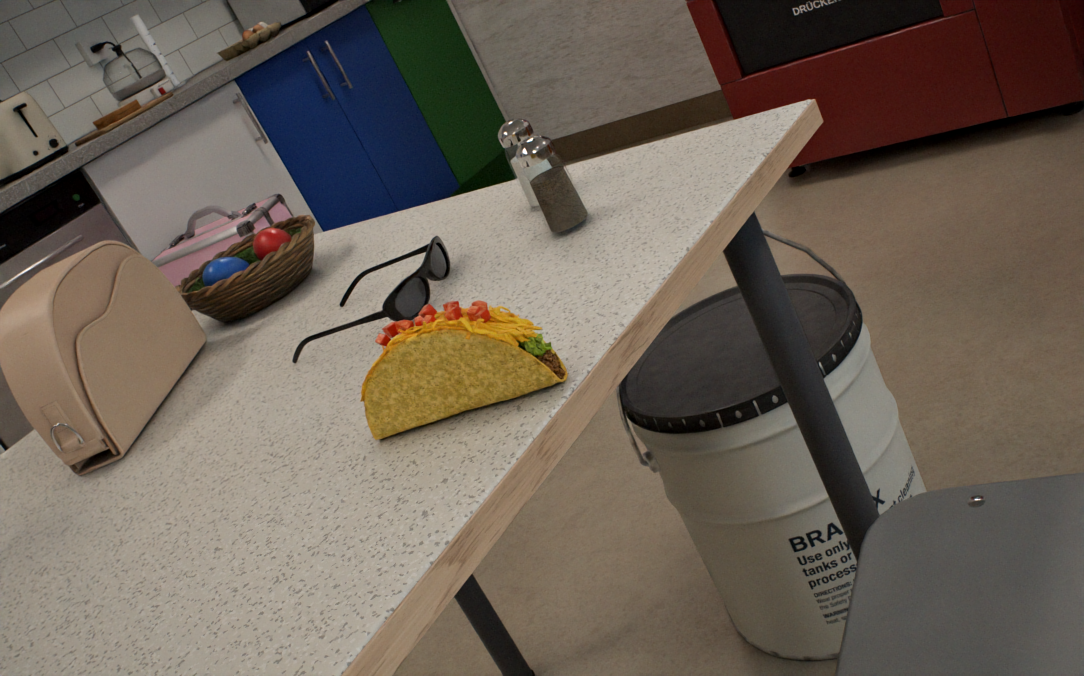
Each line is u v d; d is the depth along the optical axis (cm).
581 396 68.9
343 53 367.3
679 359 145.2
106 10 365.6
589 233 93.6
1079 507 80.3
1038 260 206.1
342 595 59.1
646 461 142.7
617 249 87.0
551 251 94.0
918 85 261.3
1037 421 165.8
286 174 344.3
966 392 180.3
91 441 96.3
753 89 283.6
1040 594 74.9
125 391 101.0
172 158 314.4
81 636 69.5
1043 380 173.8
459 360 69.5
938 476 165.1
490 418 70.2
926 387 186.6
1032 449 160.8
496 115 422.9
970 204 239.1
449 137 401.9
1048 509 81.5
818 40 268.9
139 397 102.8
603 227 93.3
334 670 53.2
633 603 171.6
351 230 136.8
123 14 370.1
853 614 81.2
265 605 62.1
